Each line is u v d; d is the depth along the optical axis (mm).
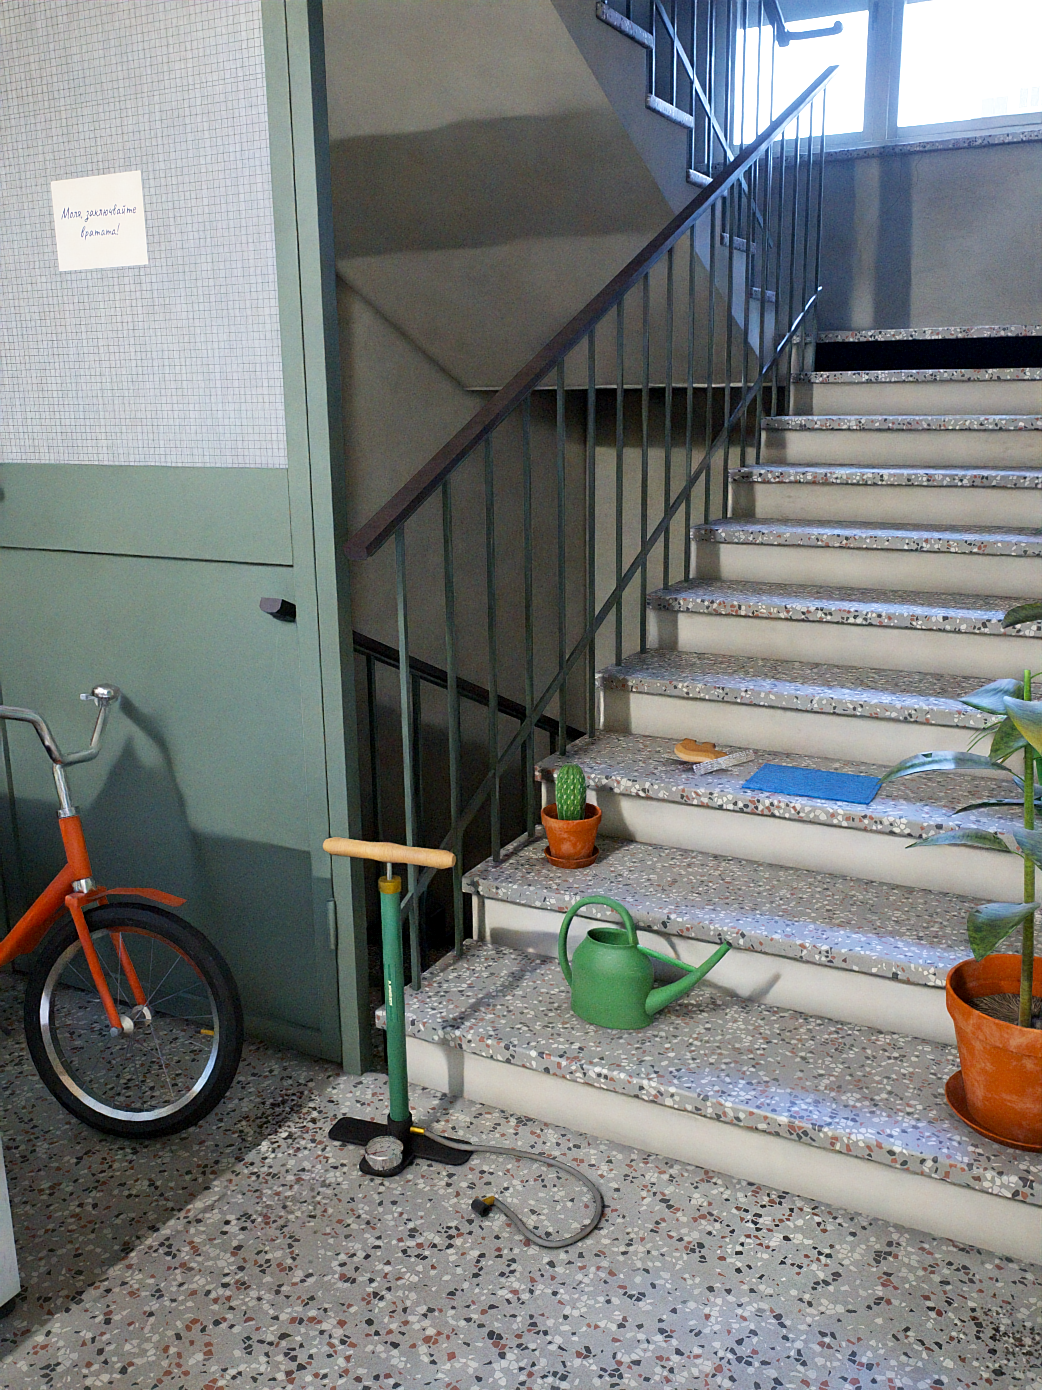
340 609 2013
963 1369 1532
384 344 4462
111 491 2188
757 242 5487
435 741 5062
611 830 2600
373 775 2366
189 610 2180
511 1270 1715
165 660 2233
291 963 2250
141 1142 2022
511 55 2864
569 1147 1994
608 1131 2009
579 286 3938
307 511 1996
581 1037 2062
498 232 3690
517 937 2392
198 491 2094
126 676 2289
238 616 2130
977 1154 1734
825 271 5378
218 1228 1810
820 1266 1715
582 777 2416
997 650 2751
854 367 4256
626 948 2070
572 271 3847
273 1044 2322
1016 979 1894
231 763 2212
